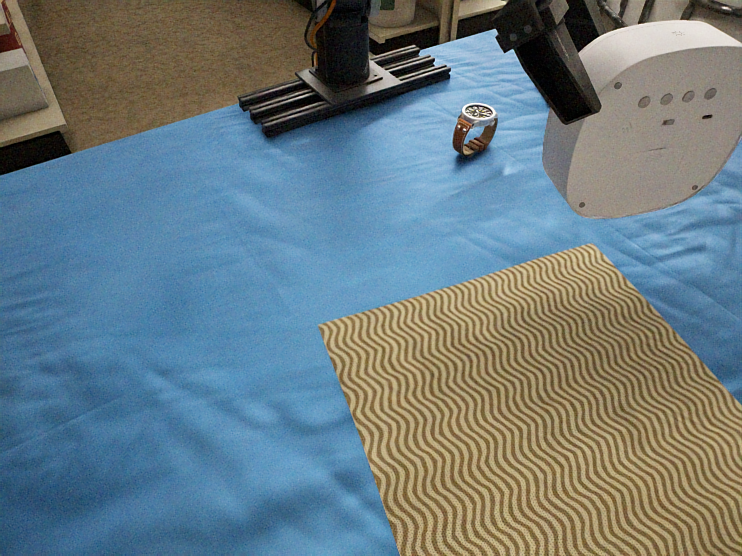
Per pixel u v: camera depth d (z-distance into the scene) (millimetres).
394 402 452
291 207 636
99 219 621
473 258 575
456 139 682
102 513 389
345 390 460
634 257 576
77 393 459
